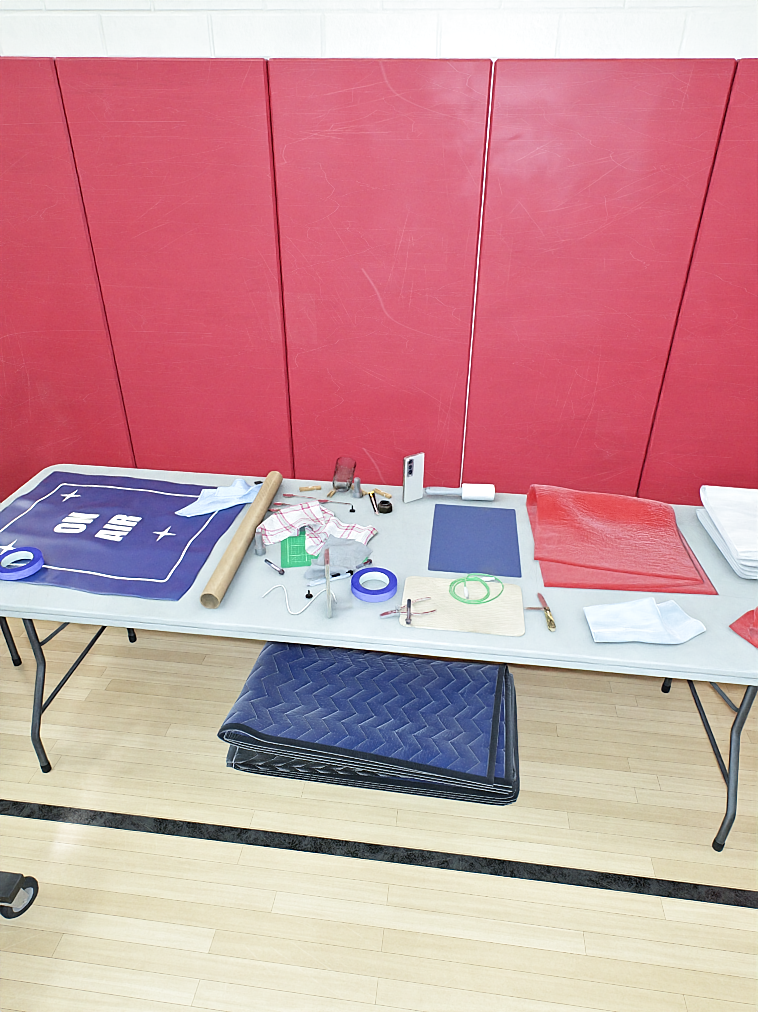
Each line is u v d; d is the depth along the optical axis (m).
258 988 1.588
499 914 1.740
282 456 2.326
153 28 1.790
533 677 2.482
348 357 2.117
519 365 2.063
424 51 1.741
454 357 2.076
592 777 2.106
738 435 2.090
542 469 2.230
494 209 1.853
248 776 2.096
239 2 1.738
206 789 2.055
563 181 1.798
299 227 1.939
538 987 1.596
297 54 1.779
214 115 1.822
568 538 1.935
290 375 2.172
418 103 1.749
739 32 1.645
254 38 1.773
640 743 2.224
